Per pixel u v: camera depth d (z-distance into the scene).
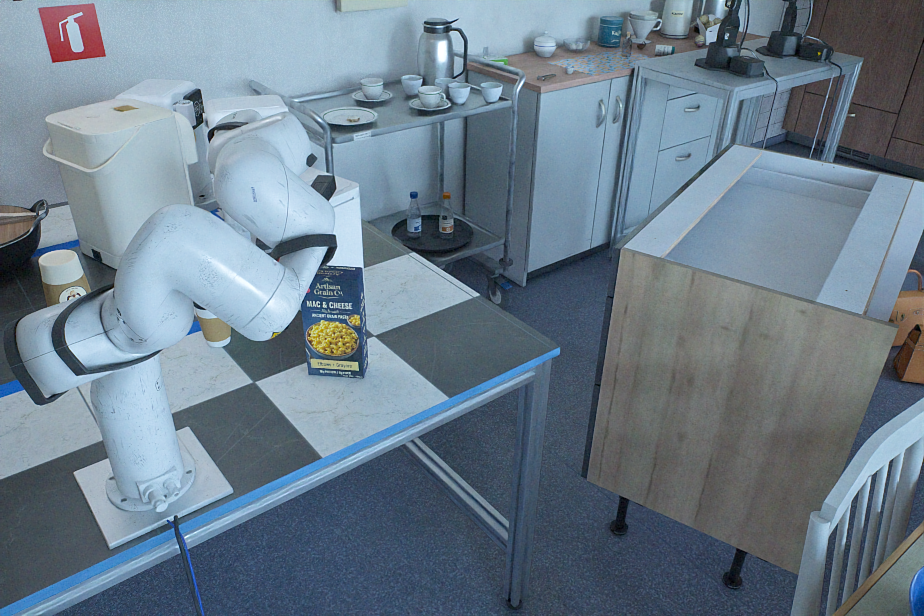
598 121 3.078
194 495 1.090
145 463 1.040
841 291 1.516
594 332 2.965
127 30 2.247
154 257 0.708
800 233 1.989
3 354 1.397
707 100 3.504
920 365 2.676
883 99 4.413
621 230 3.404
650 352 1.730
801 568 1.058
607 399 1.863
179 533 1.023
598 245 3.547
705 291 1.585
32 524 1.050
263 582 1.917
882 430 1.133
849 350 1.468
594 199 3.284
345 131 2.375
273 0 2.485
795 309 1.493
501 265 3.019
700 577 1.962
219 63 2.461
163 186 1.665
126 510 1.063
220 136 1.040
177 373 1.359
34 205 1.709
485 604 1.876
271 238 0.829
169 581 1.913
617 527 2.081
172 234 0.711
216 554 1.990
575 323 3.019
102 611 1.834
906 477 1.281
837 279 1.559
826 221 2.060
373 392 1.324
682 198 1.915
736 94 2.728
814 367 1.524
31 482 1.119
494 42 3.147
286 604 1.863
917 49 4.190
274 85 2.614
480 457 2.334
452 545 2.034
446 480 1.936
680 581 1.950
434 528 2.084
